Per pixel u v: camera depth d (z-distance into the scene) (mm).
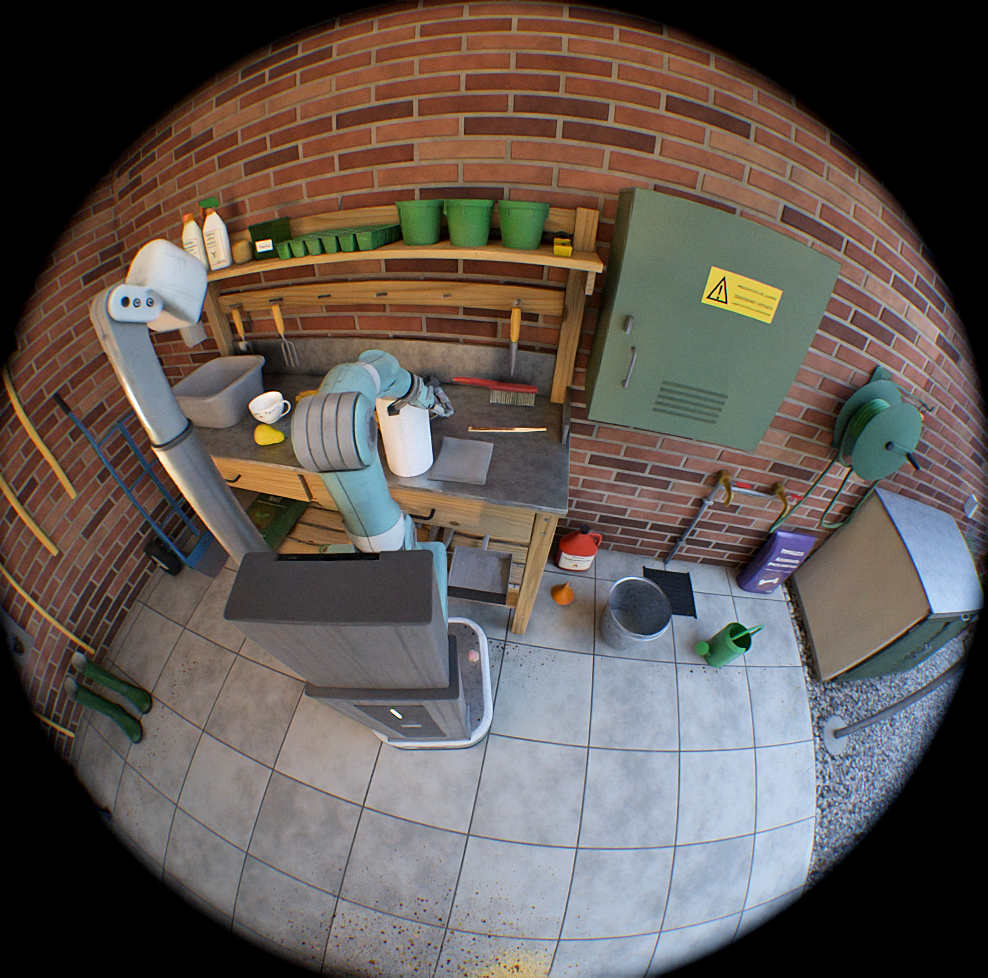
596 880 804
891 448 773
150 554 1427
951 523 960
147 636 1297
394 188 804
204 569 1613
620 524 1658
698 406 879
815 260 513
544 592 1655
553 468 948
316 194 818
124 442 1277
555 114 596
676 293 688
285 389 1228
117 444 1233
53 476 861
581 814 993
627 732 1204
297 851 814
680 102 482
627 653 1443
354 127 659
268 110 575
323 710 1222
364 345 1182
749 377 780
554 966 534
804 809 824
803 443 1114
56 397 766
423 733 855
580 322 966
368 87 559
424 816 981
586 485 1521
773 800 903
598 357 902
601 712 1267
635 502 1536
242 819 849
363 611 317
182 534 1766
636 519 1618
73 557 998
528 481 909
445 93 580
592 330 1040
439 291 1002
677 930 576
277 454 959
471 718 1045
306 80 511
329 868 791
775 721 1155
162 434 264
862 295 657
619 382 889
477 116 628
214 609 1468
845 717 1080
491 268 953
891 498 1063
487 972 521
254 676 1277
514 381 1193
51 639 795
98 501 1151
